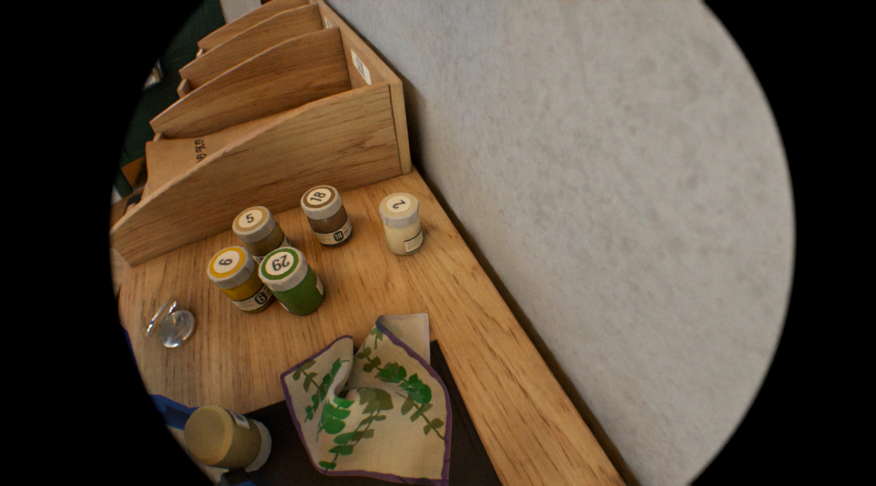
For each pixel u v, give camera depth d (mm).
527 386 208
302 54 423
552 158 163
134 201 1634
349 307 247
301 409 191
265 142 258
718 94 79
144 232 251
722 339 102
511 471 174
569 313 198
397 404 172
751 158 76
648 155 110
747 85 69
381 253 283
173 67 1398
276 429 183
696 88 85
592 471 172
